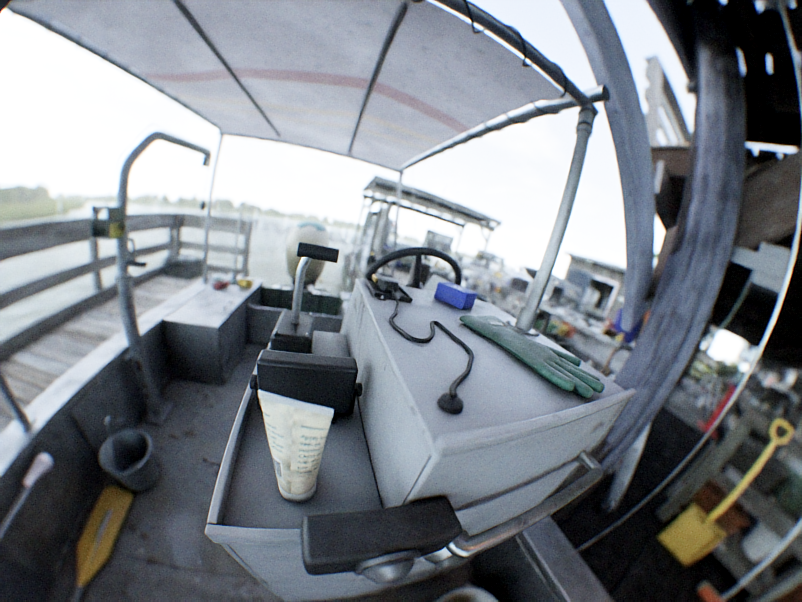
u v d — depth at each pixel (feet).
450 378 0.839
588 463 1.017
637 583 1.423
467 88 1.702
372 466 0.965
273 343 1.430
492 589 1.729
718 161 0.922
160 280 7.593
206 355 3.904
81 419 1.259
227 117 3.231
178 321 3.456
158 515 1.517
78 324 3.257
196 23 0.732
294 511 0.650
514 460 0.692
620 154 1.356
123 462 1.695
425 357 0.950
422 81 1.772
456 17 0.813
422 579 1.957
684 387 12.859
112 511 1.120
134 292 5.944
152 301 5.956
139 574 0.777
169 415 2.949
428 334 1.196
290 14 0.903
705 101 0.811
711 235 1.150
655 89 2.578
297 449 0.609
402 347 0.983
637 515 2.772
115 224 1.569
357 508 0.740
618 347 4.908
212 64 1.438
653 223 1.751
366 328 1.379
